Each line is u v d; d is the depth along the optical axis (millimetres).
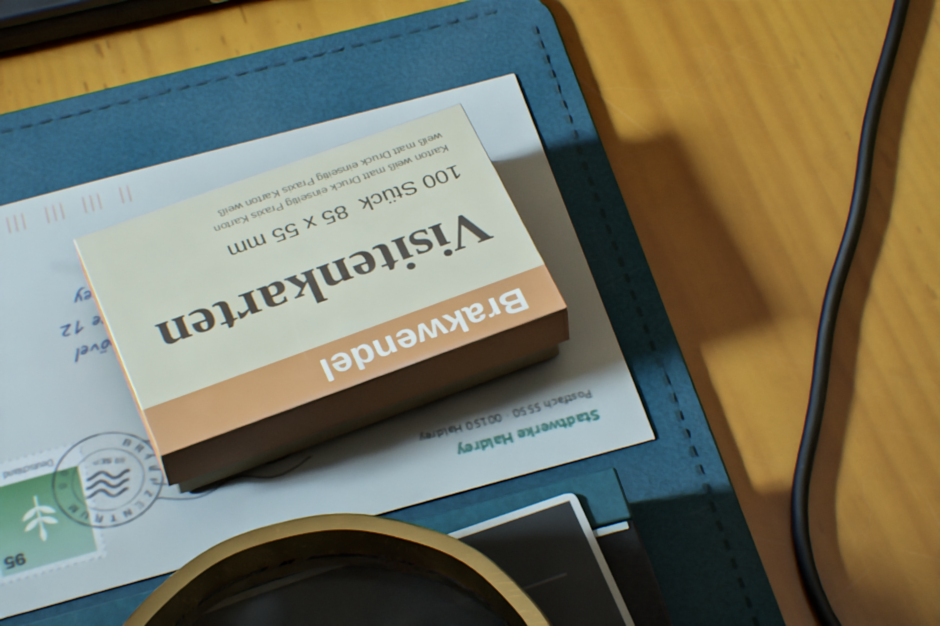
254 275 639
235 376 623
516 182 677
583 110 690
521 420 637
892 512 621
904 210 669
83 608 618
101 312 642
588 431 635
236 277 639
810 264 662
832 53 699
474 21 709
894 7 702
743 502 625
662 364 645
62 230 678
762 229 668
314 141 689
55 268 671
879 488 625
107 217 679
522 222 643
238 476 634
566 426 636
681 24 707
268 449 627
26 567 624
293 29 715
